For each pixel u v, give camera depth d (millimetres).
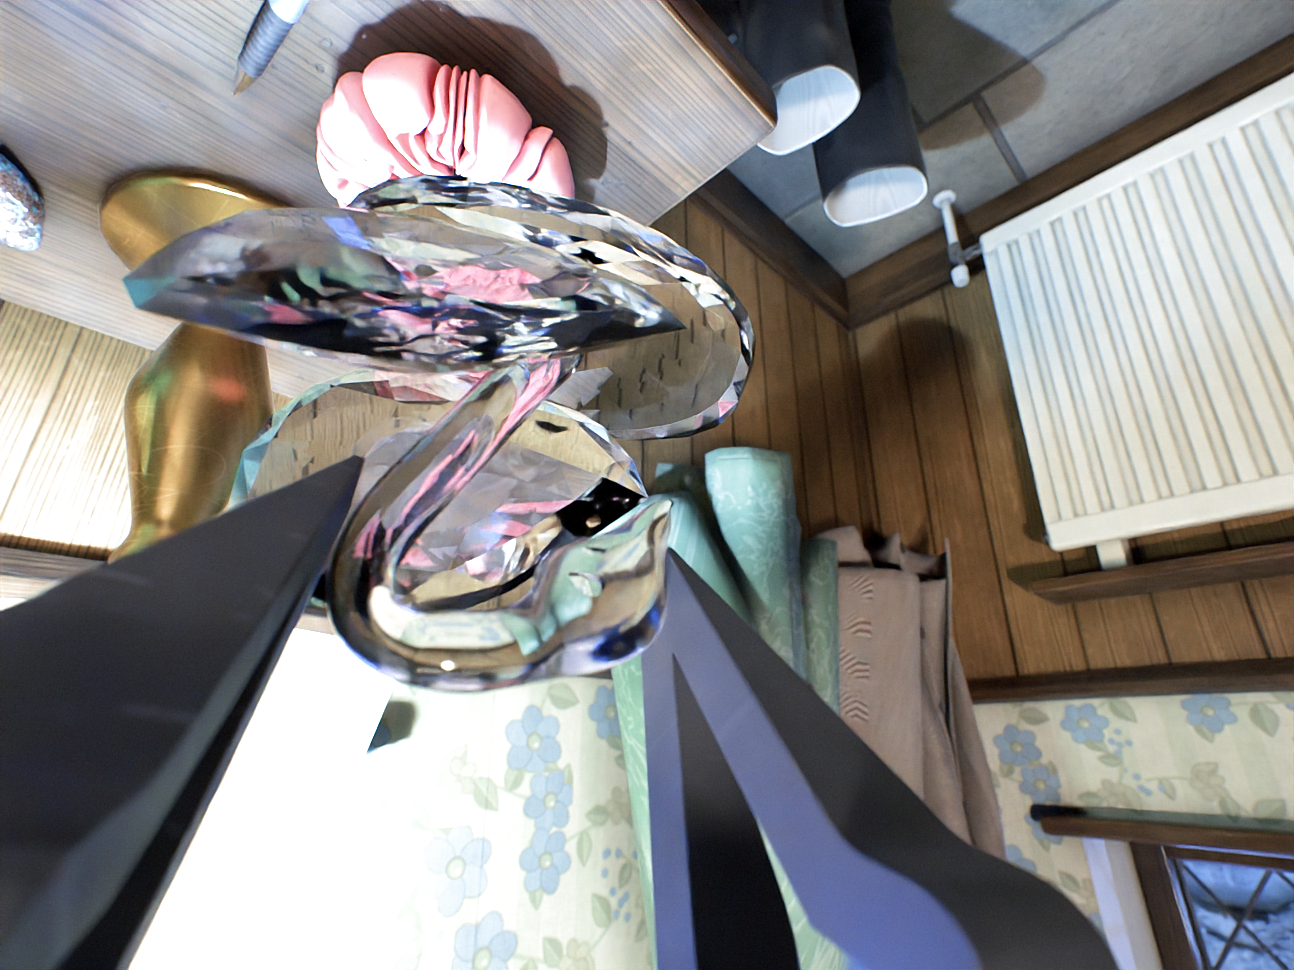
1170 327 947
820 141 863
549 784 634
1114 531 926
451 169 292
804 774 75
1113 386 975
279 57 272
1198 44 1017
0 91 290
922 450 1264
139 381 318
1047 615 1041
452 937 533
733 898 89
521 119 274
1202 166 971
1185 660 909
